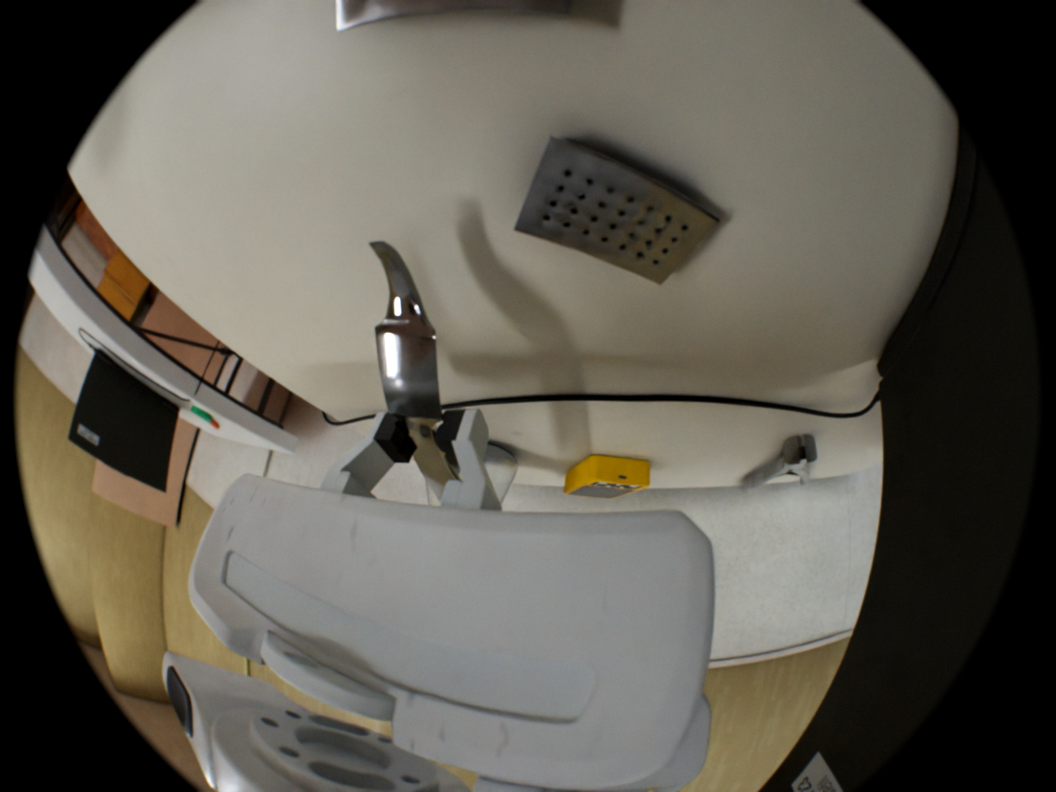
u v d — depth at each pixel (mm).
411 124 63
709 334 131
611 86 51
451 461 128
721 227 82
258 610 67
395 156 72
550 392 203
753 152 56
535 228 84
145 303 1122
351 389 237
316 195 82
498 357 172
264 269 114
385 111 58
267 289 128
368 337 165
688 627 52
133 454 333
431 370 107
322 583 73
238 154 57
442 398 231
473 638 60
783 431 218
